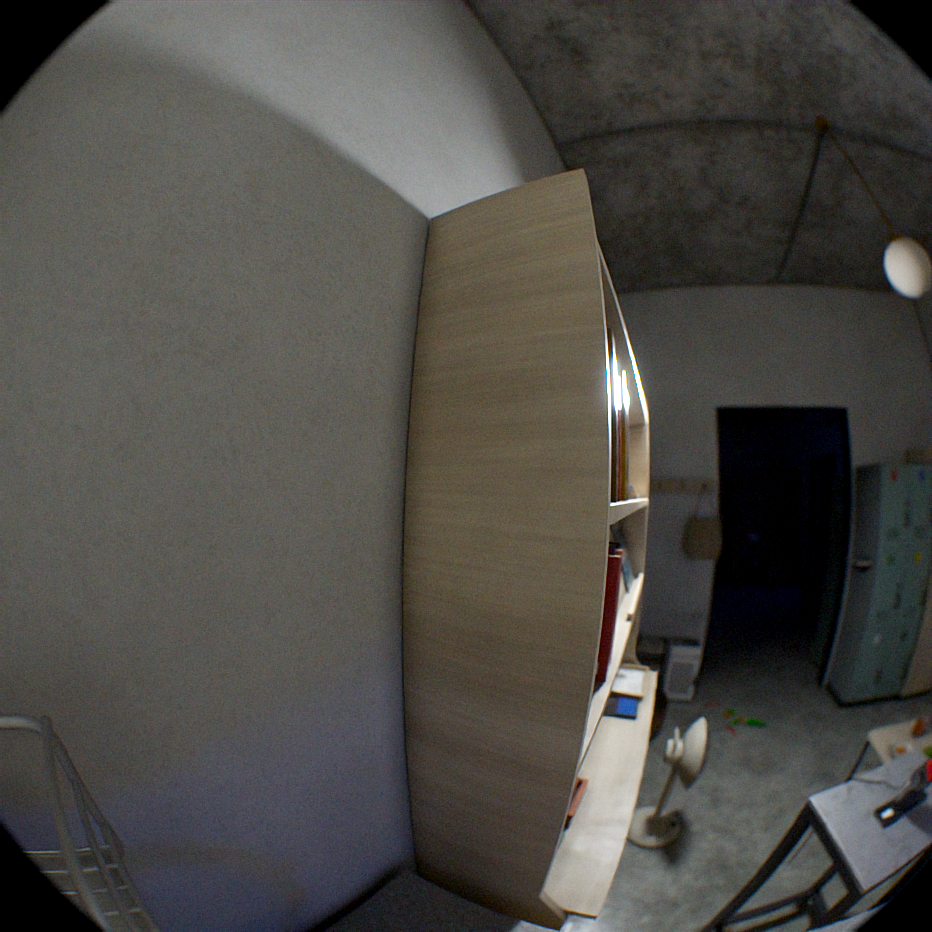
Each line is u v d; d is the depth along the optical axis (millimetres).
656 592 2469
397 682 417
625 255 2238
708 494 2340
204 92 134
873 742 550
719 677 2249
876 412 1591
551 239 365
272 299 270
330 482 342
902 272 498
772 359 2104
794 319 1986
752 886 267
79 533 133
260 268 254
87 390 137
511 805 325
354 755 334
